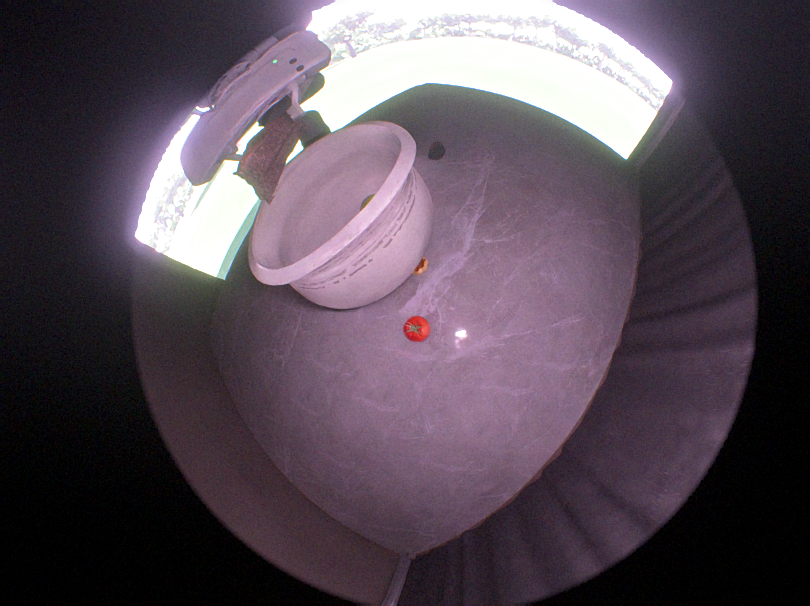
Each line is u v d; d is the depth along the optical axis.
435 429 0.347
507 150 0.482
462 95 0.598
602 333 0.357
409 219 0.239
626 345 0.317
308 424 0.359
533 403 0.343
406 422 0.353
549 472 0.276
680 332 0.161
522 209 0.431
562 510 0.160
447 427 0.346
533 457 0.313
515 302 0.388
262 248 0.205
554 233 0.413
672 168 0.197
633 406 0.199
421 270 0.408
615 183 0.442
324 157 0.258
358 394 0.371
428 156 0.456
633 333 0.306
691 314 0.138
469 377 0.365
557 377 0.349
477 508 0.288
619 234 0.402
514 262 0.405
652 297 0.280
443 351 0.379
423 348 0.383
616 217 0.413
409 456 0.335
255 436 0.348
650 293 0.292
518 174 0.457
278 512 0.180
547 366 0.356
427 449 0.337
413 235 0.254
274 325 0.420
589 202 0.428
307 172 0.261
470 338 0.381
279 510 0.193
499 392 0.354
